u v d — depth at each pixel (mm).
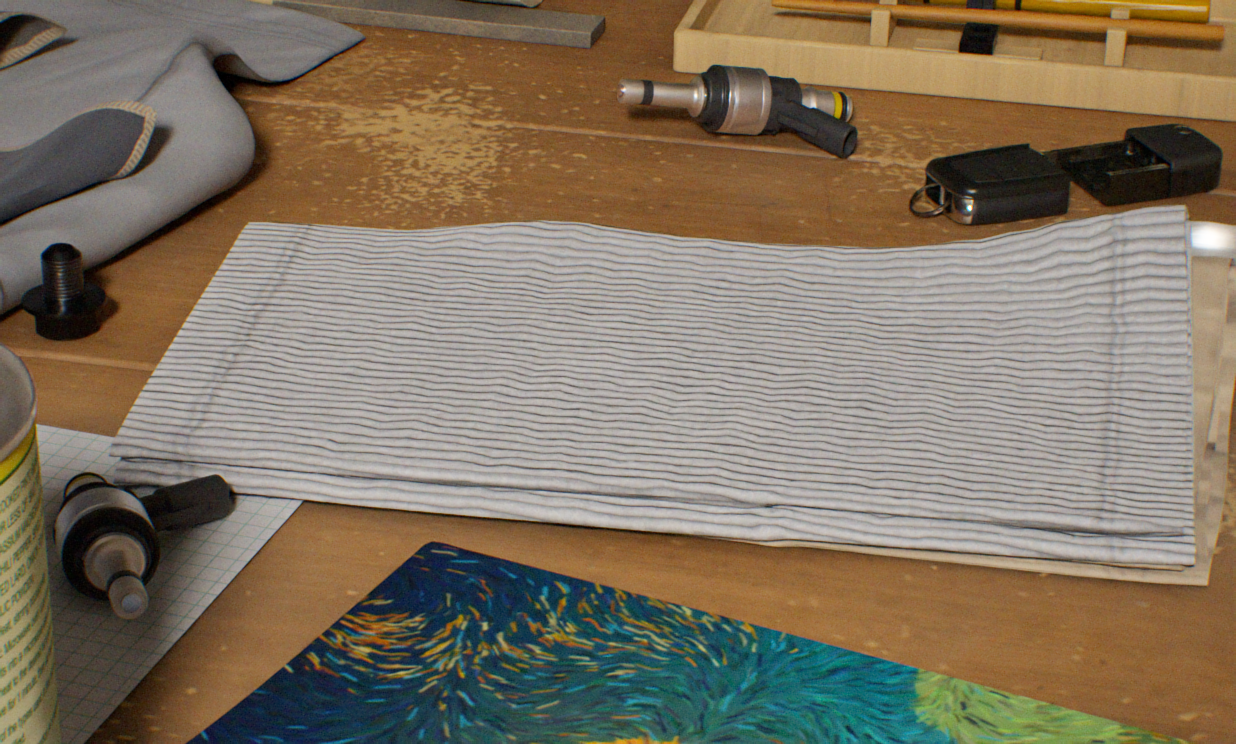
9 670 435
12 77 798
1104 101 853
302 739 532
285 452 619
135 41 806
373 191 786
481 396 644
